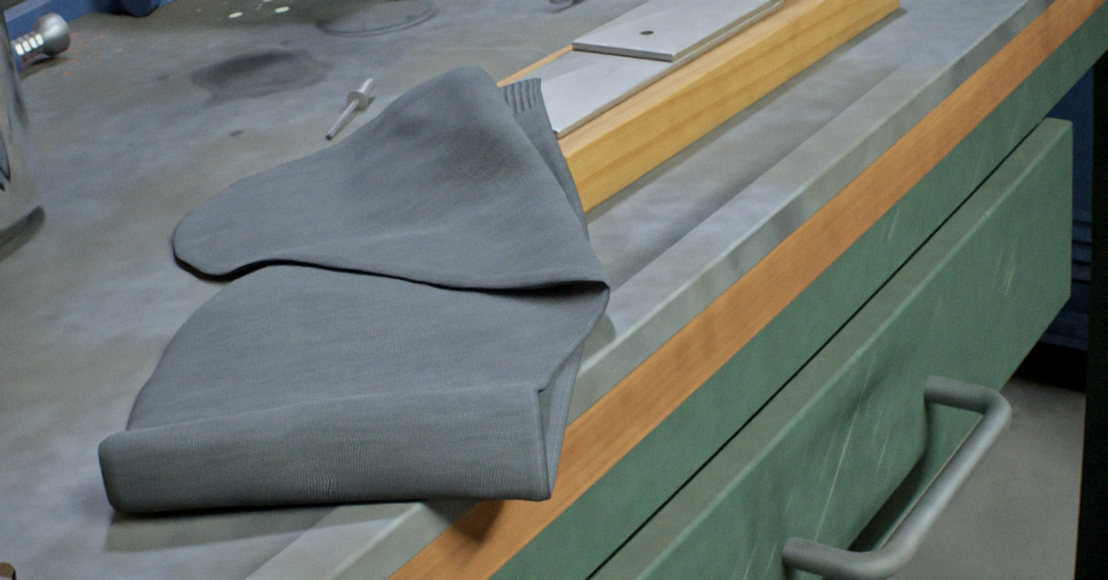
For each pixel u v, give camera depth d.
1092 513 0.976
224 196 0.501
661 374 0.414
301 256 0.433
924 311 0.568
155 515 0.346
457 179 0.453
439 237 0.434
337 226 0.459
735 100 0.514
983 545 1.705
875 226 0.544
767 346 0.492
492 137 0.449
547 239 0.417
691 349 0.425
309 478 0.335
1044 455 1.840
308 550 0.328
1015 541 1.702
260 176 0.510
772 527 0.495
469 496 0.337
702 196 0.463
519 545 0.375
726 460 0.480
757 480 0.480
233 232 0.471
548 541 0.411
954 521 1.752
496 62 0.594
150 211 0.506
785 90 0.532
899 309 0.550
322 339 0.397
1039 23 0.613
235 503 0.339
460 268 0.418
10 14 0.716
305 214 0.471
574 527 0.420
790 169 0.472
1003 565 1.668
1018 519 1.737
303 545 0.330
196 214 0.490
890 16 0.590
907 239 0.570
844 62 0.550
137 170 0.542
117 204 0.516
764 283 0.452
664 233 0.443
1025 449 1.857
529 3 0.658
